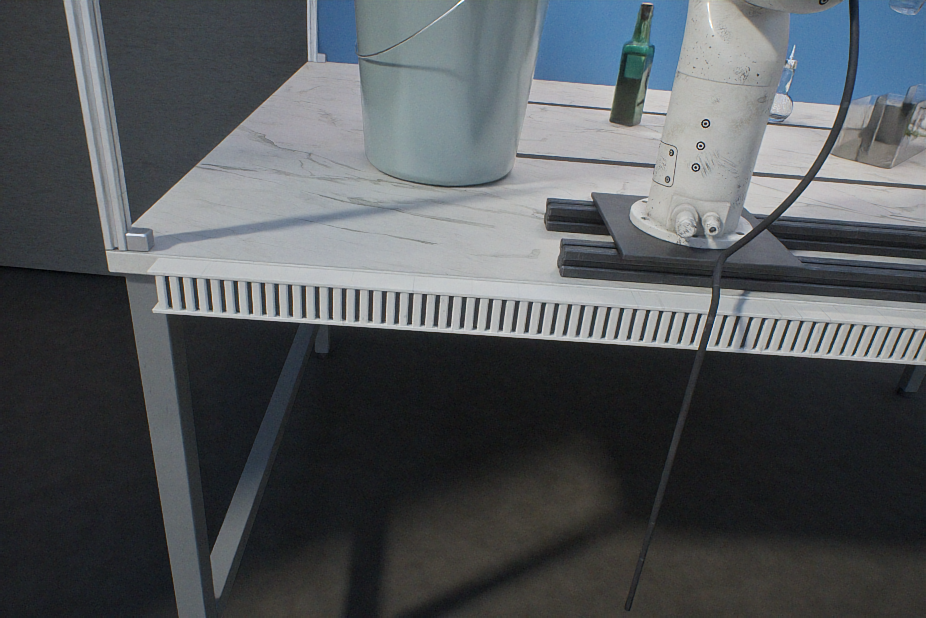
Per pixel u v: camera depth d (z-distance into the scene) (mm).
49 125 2023
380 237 752
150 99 1978
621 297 680
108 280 2241
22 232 2184
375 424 1716
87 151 2055
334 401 1783
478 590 1311
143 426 1638
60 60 1936
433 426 1728
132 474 1499
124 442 1584
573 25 1587
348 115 1201
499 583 1329
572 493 1561
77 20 577
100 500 1427
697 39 649
